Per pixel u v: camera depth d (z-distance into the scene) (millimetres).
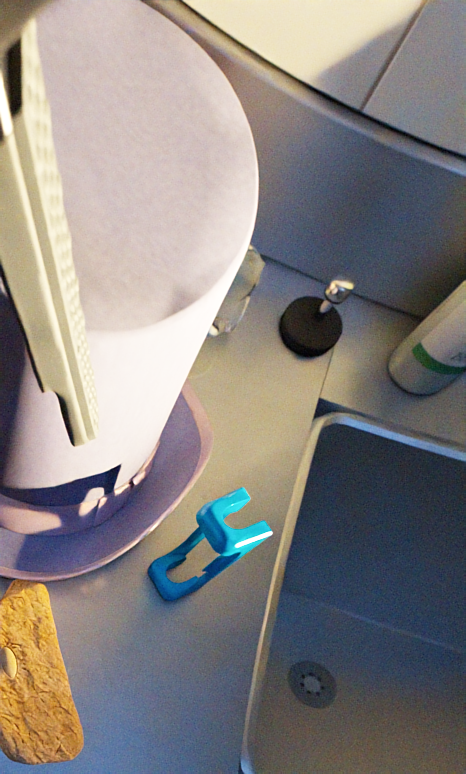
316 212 374
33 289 99
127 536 278
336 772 504
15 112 79
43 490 236
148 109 204
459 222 366
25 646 231
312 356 378
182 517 305
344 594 550
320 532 471
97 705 246
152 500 294
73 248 176
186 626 277
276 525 319
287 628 557
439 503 413
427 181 355
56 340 109
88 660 254
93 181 187
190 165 201
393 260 386
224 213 198
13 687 223
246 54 338
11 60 79
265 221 383
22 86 78
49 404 189
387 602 544
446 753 540
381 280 395
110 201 187
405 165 351
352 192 364
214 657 274
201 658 271
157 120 204
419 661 577
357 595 546
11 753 212
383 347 395
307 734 512
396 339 400
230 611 288
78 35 204
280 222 382
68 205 181
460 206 361
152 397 208
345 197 366
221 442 334
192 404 326
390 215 369
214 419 339
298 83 342
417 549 462
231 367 358
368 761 517
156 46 213
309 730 515
